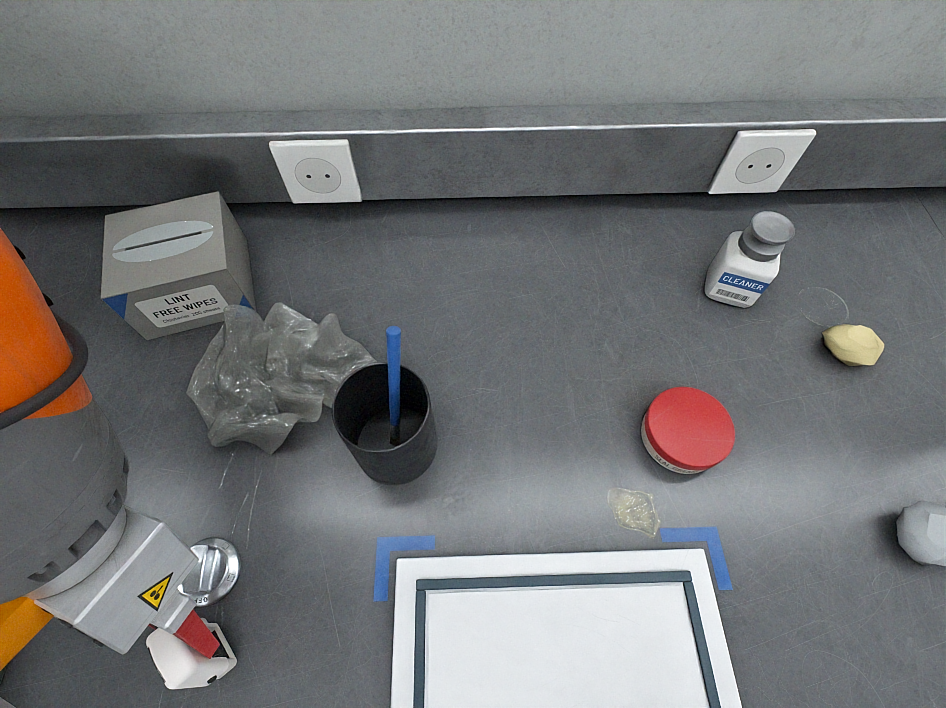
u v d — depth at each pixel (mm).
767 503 469
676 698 386
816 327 563
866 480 479
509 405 518
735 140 545
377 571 441
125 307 507
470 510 466
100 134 529
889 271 602
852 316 570
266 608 427
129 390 527
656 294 586
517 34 487
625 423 508
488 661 398
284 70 511
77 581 257
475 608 417
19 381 189
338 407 422
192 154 548
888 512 464
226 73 512
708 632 410
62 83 516
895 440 498
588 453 493
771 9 474
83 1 451
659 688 389
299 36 483
